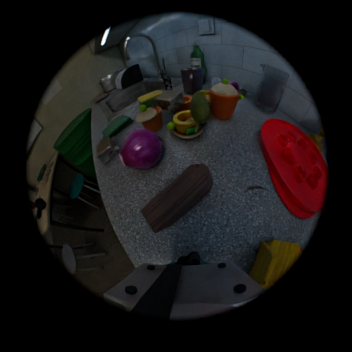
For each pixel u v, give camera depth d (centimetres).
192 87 27.3
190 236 11.4
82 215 104.7
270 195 11.8
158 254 10.5
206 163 16.7
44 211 34.2
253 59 18.0
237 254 8.9
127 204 14.9
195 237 11.3
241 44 16.1
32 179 54.1
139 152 14.2
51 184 51.2
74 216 104.4
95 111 50.2
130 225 13.1
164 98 18.8
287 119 20.4
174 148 19.5
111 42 43.3
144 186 16.2
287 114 21.6
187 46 30.6
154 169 17.7
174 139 20.8
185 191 12.8
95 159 22.4
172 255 10.3
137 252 10.8
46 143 62.4
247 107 24.7
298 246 5.4
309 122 14.6
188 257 7.9
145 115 17.9
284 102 20.0
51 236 80.3
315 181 8.8
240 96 17.8
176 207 12.5
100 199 115.7
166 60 46.6
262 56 14.6
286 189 10.6
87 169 85.6
